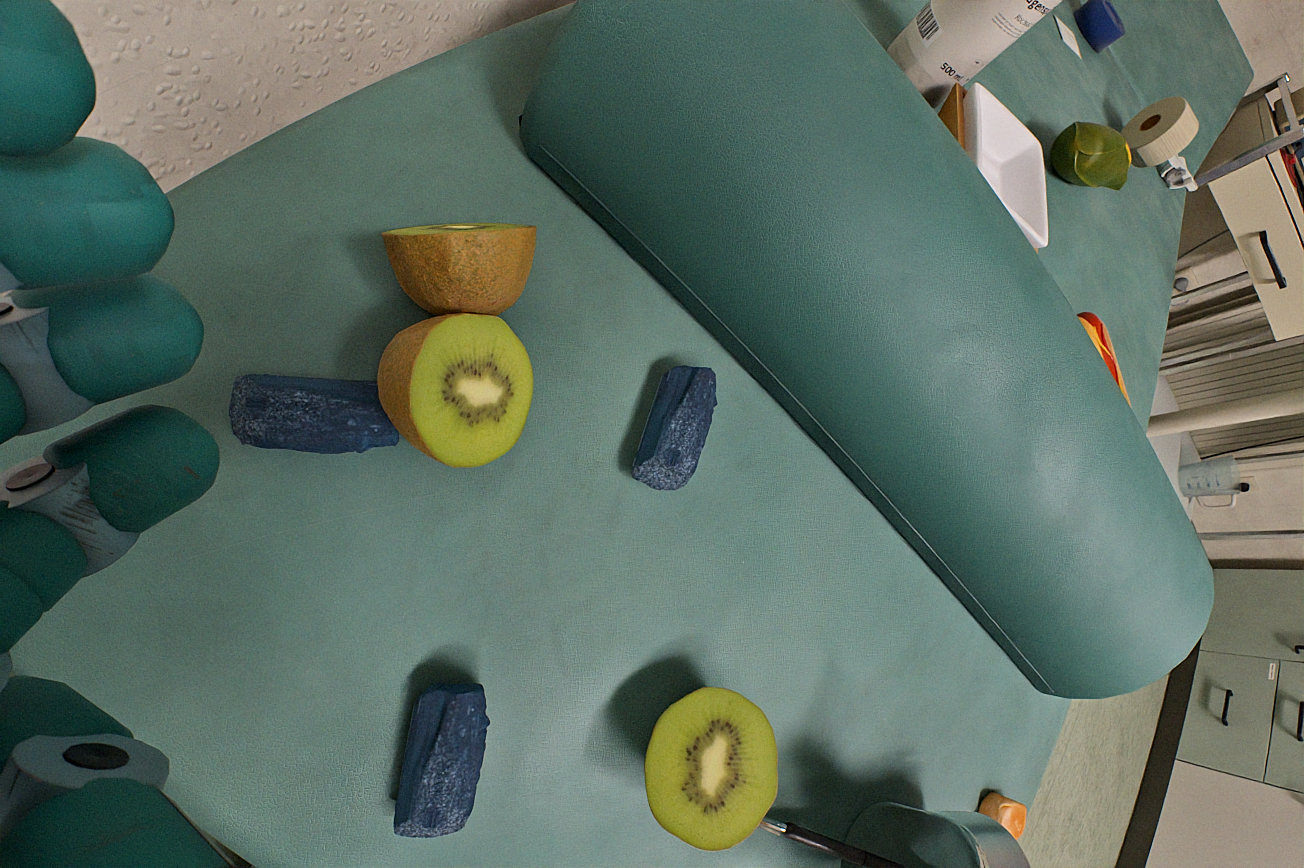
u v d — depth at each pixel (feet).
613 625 0.654
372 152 0.594
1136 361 1.542
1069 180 1.438
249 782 0.456
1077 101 1.729
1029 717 1.016
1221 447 4.932
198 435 0.265
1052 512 0.723
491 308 0.536
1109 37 1.926
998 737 0.961
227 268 0.508
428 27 0.754
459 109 0.651
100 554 0.221
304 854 0.466
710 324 0.751
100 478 0.218
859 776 0.792
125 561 0.435
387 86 0.615
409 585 0.557
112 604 0.425
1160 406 4.547
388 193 0.598
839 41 0.549
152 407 0.252
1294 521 5.080
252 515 0.495
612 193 0.650
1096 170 1.357
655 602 0.683
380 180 0.595
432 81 0.639
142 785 0.177
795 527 0.798
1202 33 2.450
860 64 0.559
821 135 0.554
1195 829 4.265
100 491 0.218
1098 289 1.477
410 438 0.477
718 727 0.596
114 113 0.479
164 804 0.175
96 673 0.410
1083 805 4.459
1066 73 1.738
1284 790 3.905
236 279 0.512
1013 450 0.688
